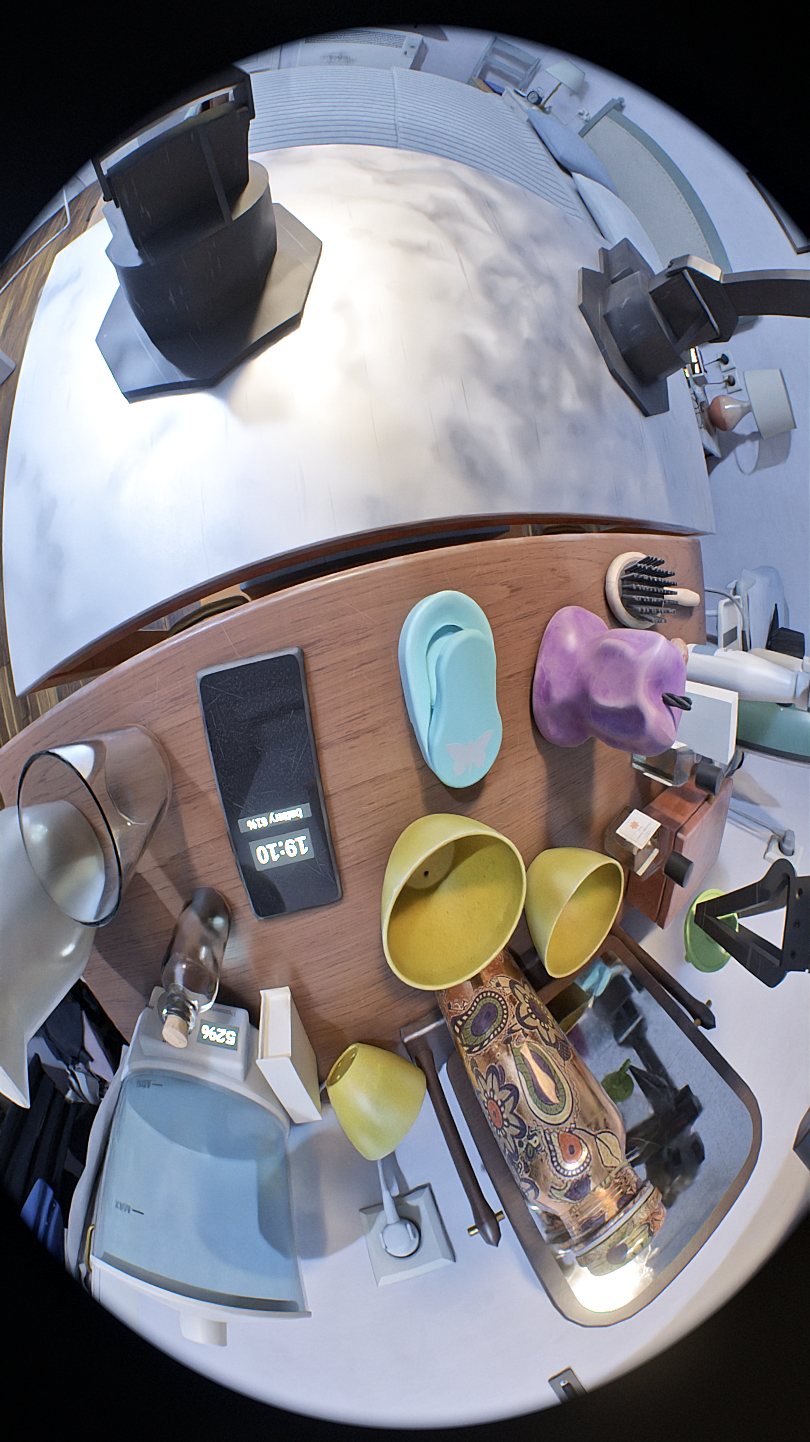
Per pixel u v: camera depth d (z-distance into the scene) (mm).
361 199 133
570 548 244
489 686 195
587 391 247
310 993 239
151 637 371
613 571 251
